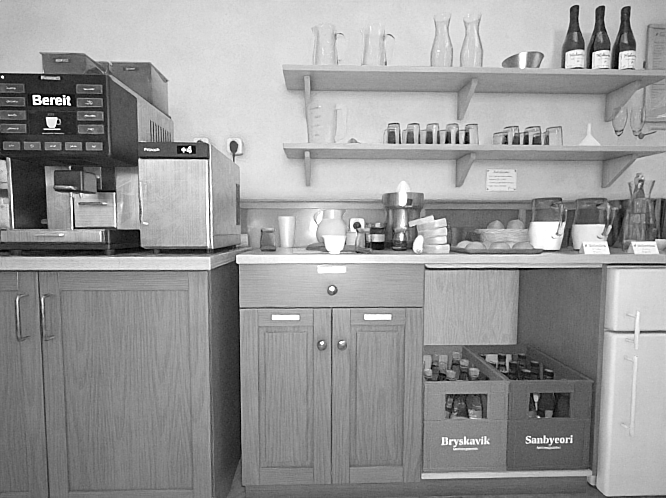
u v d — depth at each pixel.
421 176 1.710
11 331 1.065
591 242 1.190
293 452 1.205
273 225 1.698
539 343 1.561
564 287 1.402
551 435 1.254
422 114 1.692
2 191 1.289
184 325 1.079
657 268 1.201
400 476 1.218
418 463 1.217
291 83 1.587
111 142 1.096
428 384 1.227
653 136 1.730
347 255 1.147
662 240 1.349
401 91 1.677
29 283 1.052
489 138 1.708
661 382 1.215
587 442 1.259
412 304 1.183
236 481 1.369
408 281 1.178
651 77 1.518
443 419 1.239
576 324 1.336
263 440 1.204
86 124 1.080
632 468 1.231
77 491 1.098
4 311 1.061
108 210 1.279
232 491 1.316
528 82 1.572
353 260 1.148
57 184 1.139
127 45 1.634
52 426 1.080
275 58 1.657
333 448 1.205
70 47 1.628
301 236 1.705
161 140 1.440
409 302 1.182
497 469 1.256
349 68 1.460
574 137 1.720
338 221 1.511
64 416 1.080
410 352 1.193
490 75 1.501
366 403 1.202
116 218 1.288
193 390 1.086
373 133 1.691
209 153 1.156
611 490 1.234
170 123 1.528
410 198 1.413
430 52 1.572
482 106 1.698
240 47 1.649
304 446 1.205
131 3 1.624
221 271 1.212
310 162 1.670
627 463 1.230
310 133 1.620
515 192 1.727
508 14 1.675
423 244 1.280
